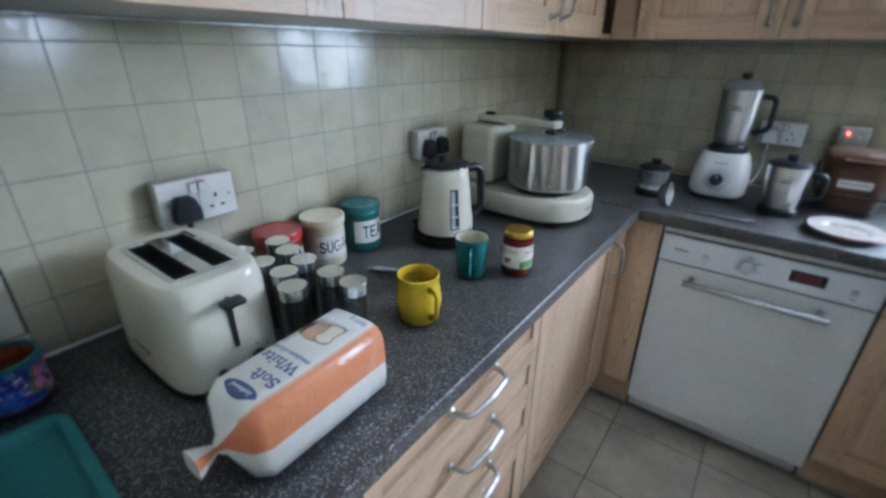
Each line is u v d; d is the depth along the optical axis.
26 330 0.738
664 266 1.562
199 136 0.873
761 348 1.461
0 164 0.656
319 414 0.572
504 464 1.146
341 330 0.634
